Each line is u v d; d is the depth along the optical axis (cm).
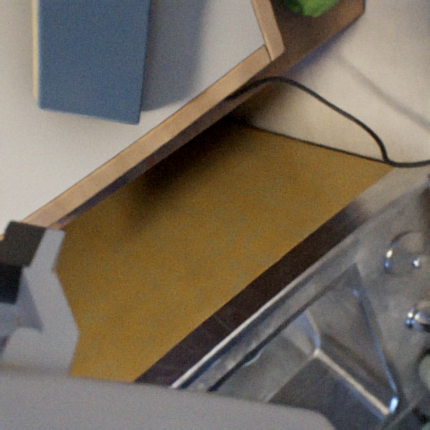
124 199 82.1
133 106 25.5
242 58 31.6
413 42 41.3
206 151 82.3
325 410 70.1
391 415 66.1
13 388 7.3
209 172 74.4
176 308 49.8
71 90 23.5
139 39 24.3
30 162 27.1
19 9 24.1
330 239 47.1
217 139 84.5
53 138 27.2
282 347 72.4
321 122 62.0
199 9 28.8
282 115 70.5
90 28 22.9
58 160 27.8
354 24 45.8
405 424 70.8
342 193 52.6
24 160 26.9
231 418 8.4
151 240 64.9
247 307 44.7
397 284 54.1
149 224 69.3
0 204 27.2
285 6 38.5
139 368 45.1
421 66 42.1
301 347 75.0
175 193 74.0
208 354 42.3
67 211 29.3
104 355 49.3
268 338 45.8
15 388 7.3
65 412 7.3
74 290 63.6
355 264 48.5
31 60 25.2
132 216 74.6
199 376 42.5
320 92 57.7
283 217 54.2
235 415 8.5
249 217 57.7
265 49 32.2
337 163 58.3
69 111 23.9
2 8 23.8
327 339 74.3
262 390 73.9
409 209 49.4
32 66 25.3
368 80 48.9
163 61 28.8
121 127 29.0
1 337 125.2
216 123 91.6
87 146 28.4
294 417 9.1
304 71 57.9
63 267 71.0
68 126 27.3
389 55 44.4
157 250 61.8
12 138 26.1
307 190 56.5
